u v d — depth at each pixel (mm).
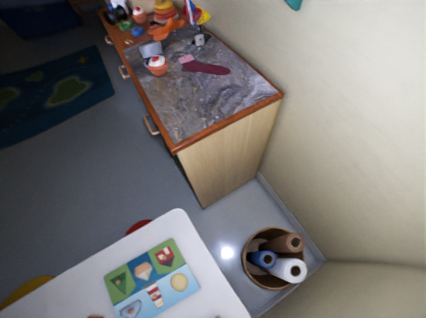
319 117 595
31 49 2178
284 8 479
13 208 1234
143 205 1273
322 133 618
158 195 1308
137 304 570
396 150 409
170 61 740
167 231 703
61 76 1916
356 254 743
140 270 630
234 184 1212
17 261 1079
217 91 657
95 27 2425
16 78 1903
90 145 1490
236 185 1258
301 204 992
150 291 592
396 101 360
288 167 930
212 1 738
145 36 846
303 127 690
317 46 462
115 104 1696
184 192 1321
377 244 605
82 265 631
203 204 1174
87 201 1272
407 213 454
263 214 1255
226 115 608
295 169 882
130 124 1585
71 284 601
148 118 1612
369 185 533
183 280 620
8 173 1364
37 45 2222
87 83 1845
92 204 1263
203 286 617
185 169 693
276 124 838
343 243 798
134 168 1398
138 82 688
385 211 517
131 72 718
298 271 618
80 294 588
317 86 537
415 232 458
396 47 316
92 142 1504
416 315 396
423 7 271
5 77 1907
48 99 1748
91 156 1442
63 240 1140
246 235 1194
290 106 695
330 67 463
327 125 581
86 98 1739
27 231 1161
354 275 675
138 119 1609
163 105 628
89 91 1785
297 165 851
